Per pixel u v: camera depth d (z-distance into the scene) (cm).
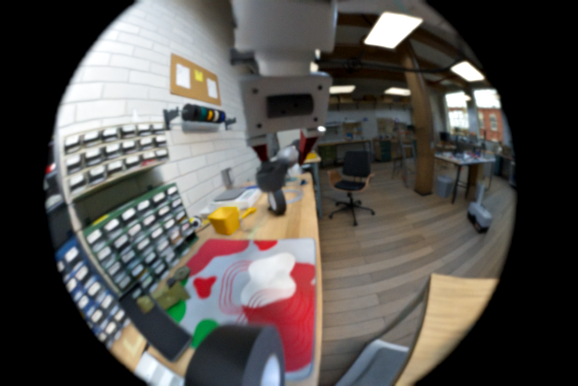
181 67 47.1
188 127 61.0
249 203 64.8
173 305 18.6
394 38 83.7
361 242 139.1
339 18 107.2
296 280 25.4
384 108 433.0
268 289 24.2
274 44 7.0
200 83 65.6
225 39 86.6
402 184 247.2
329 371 31.2
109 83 13.5
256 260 33.1
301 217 50.1
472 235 55.4
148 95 33.6
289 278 26.3
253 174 145.5
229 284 26.1
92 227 10.4
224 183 92.1
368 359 26.3
